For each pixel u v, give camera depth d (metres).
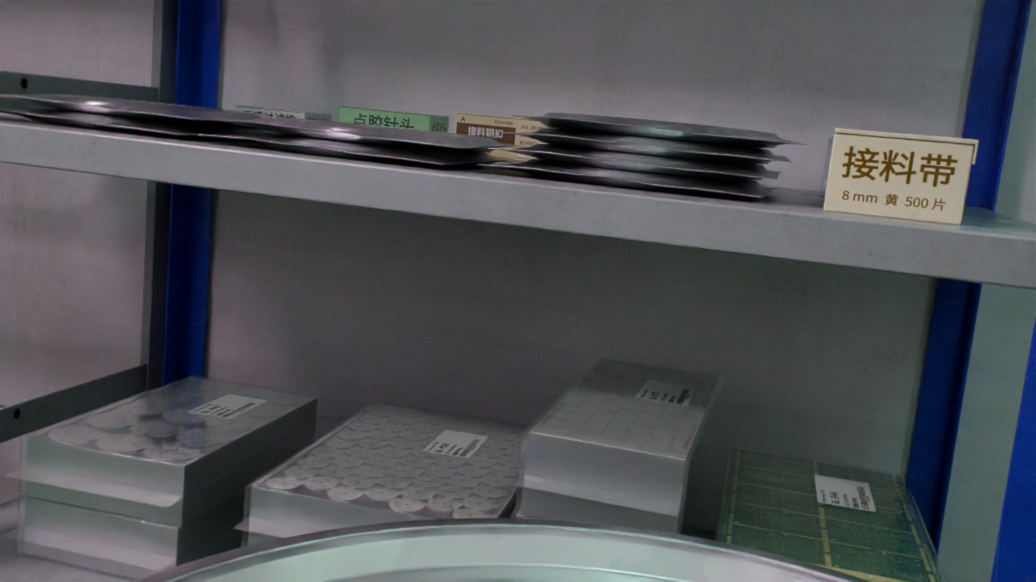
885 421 1.077
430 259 1.194
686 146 0.729
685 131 0.718
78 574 0.892
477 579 0.500
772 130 1.072
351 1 1.183
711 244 0.657
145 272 1.292
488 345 1.187
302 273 1.242
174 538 0.876
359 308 1.227
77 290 1.333
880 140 0.674
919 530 0.803
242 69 1.231
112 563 0.896
